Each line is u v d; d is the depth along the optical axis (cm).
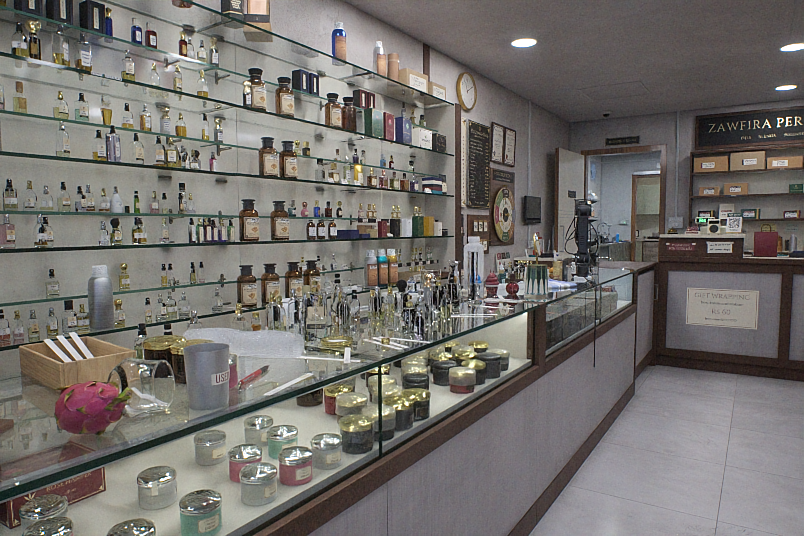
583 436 266.1
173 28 234.4
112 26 212.0
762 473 250.2
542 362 208.3
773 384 392.9
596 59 446.4
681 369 439.4
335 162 327.7
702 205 635.0
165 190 234.6
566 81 514.3
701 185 634.2
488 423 169.1
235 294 268.6
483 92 496.3
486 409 166.2
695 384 396.6
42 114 192.3
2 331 168.7
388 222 354.6
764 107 595.4
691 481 244.1
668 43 406.0
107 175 213.1
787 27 369.5
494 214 516.2
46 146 193.9
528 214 585.1
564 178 648.5
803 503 221.5
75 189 203.1
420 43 403.5
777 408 340.4
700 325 433.8
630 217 1031.9
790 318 397.9
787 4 330.7
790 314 397.7
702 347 434.0
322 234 289.4
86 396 71.5
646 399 363.6
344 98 301.4
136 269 224.9
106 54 210.6
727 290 421.5
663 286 445.4
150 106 227.1
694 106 618.4
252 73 245.9
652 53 429.9
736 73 483.7
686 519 211.9
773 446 281.0
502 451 179.6
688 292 437.0
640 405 351.4
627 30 379.6
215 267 258.0
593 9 343.1
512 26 373.0
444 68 434.8
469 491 159.6
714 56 435.9
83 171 205.3
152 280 231.1
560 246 646.8
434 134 382.4
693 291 434.9
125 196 219.7
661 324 448.1
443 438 143.7
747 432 301.4
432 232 382.0
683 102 598.9
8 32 181.9
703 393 374.6
